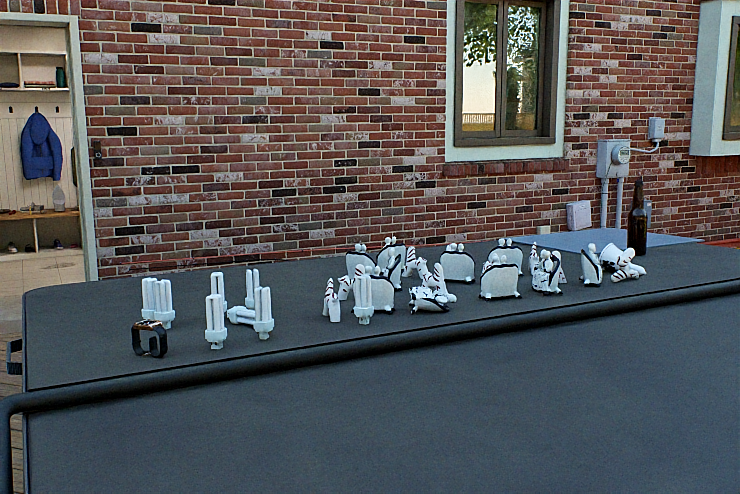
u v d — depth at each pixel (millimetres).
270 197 5445
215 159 5213
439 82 5926
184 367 1133
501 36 6272
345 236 5778
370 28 5578
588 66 6595
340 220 5731
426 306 1558
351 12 5487
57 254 7342
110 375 1198
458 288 1815
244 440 960
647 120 7024
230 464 898
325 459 912
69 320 1582
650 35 6863
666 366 1232
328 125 5554
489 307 1608
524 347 1322
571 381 1165
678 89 7139
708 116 7106
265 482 857
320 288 1859
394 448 941
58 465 893
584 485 856
